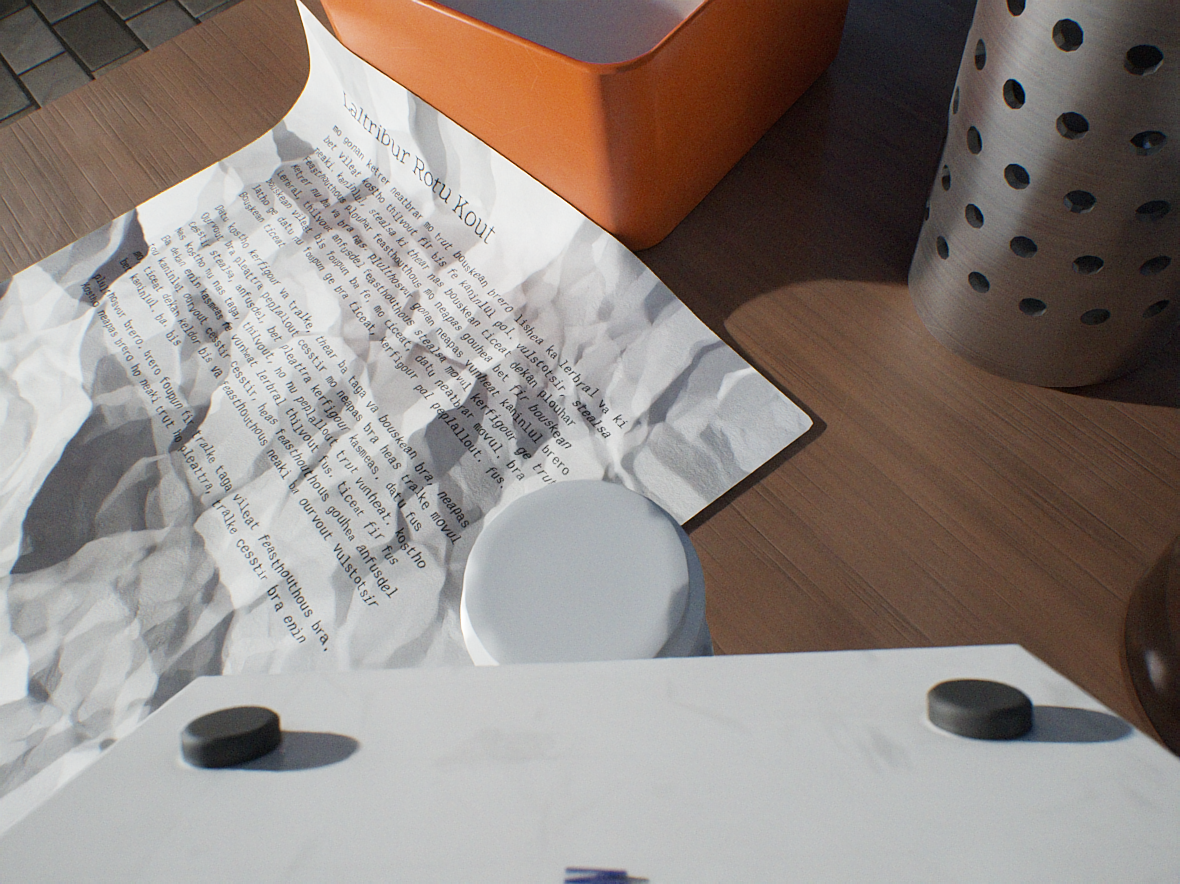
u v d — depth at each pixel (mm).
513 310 283
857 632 220
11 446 280
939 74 316
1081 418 242
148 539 257
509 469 254
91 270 315
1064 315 222
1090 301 216
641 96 234
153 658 238
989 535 229
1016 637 215
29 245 327
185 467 268
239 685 72
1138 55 232
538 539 92
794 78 299
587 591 88
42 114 366
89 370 292
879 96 314
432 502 252
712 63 251
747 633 223
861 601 224
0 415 287
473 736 60
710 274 283
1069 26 230
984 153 205
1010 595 220
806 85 310
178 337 294
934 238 239
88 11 1787
